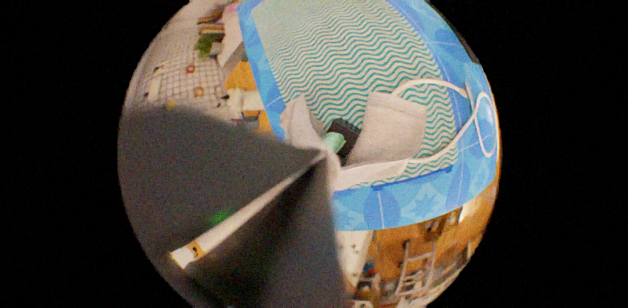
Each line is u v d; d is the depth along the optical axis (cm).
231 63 79.4
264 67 26.7
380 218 25.4
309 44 20.6
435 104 14.2
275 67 25.5
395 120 17.6
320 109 24.4
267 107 29.8
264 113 62.5
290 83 25.3
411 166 19.5
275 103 28.5
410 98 16.4
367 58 17.4
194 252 32.1
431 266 53.5
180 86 43.3
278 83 26.4
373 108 18.5
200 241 39.1
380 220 25.5
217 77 68.5
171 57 31.0
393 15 10.5
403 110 17.0
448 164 15.2
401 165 18.3
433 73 12.3
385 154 19.5
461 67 6.6
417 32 10.0
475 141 9.7
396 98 16.7
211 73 64.4
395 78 16.5
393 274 136.4
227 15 50.0
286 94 26.5
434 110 14.7
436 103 14.0
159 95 31.7
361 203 26.5
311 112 25.4
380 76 17.6
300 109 11.1
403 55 14.1
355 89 20.4
